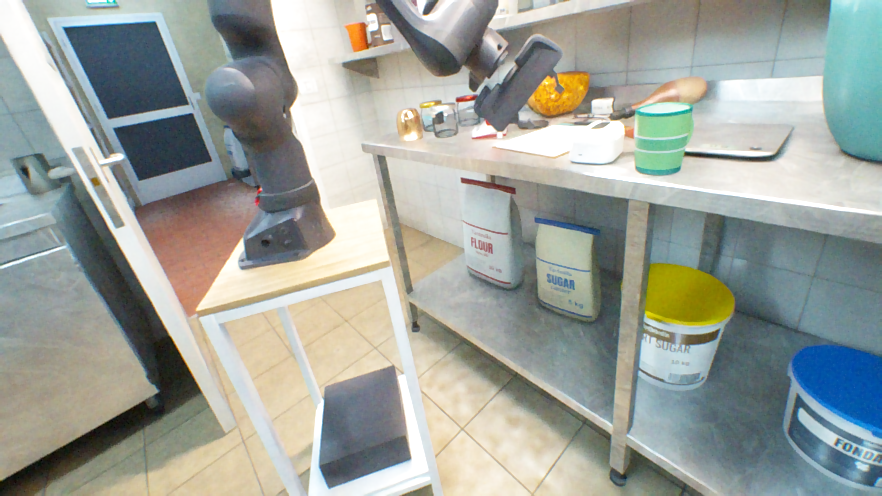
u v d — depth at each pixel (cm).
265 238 76.9
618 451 98.2
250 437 136.6
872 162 57.2
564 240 126.7
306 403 146.8
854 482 76.2
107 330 130.8
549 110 123.9
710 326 90.6
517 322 137.6
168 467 130.6
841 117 57.9
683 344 94.3
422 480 100.2
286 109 74.1
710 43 107.5
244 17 63.9
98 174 99.7
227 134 494.0
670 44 114.9
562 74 128.7
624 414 91.6
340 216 98.7
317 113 232.9
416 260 236.9
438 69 63.7
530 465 112.3
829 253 104.5
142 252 109.9
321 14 221.8
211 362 178.2
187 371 174.8
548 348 123.8
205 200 451.3
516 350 125.2
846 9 53.6
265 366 169.7
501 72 167.2
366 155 263.1
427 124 152.4
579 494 103.2
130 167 459.7
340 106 242.2
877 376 77.5
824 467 79.0
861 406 72.5
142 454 137.1
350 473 99.9
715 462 85.1
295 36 214.6
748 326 119.2
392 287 75.3
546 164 81.2
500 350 126.4
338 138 246.0
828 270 106.0
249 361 174.4
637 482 103.7
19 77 148.4
